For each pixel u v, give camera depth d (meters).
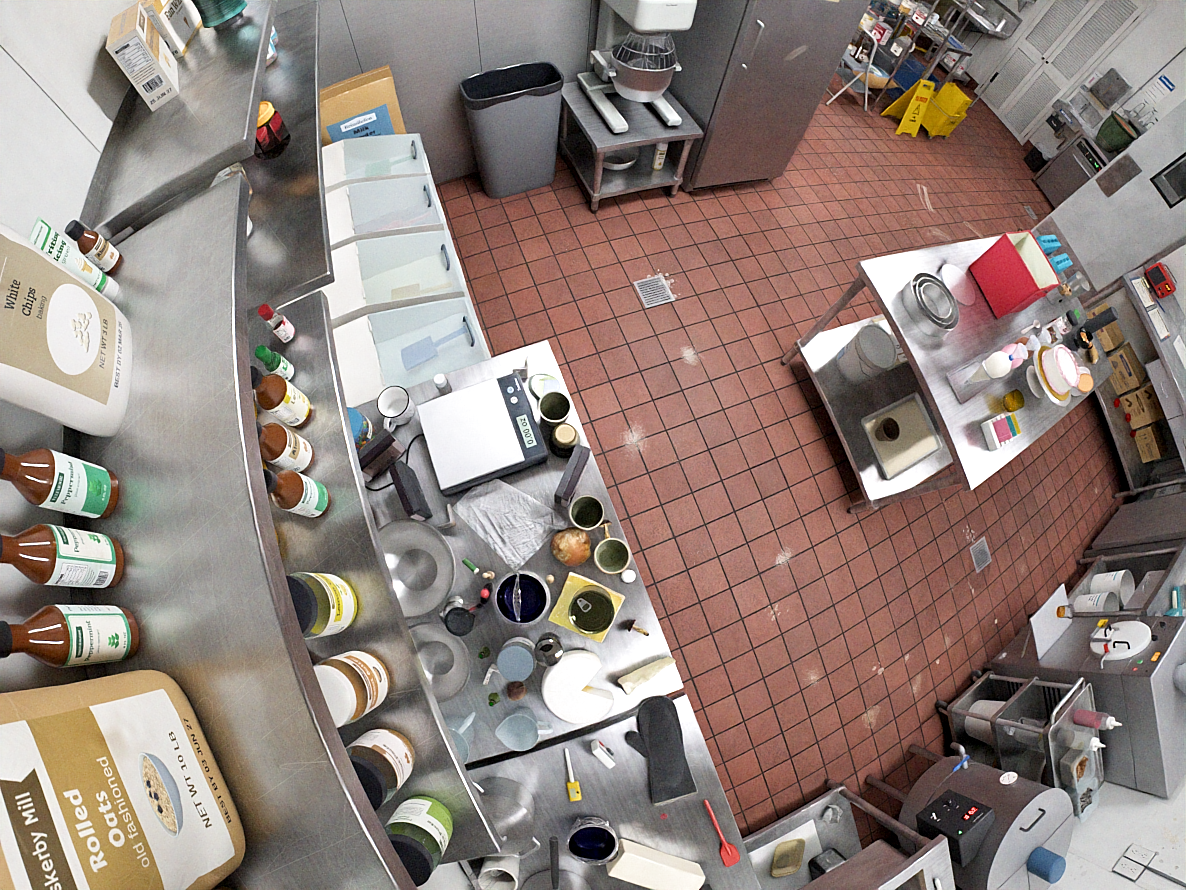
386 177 1.690
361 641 0.658
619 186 2.459
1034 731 1.253
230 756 0.317
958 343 1.498
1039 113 3.083
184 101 0.501
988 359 1.258
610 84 2.095
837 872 1.194
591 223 2.579
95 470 0.340
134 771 0.208
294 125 0.935
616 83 1.875
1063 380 1.291
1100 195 2.165
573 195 2.630
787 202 2.735
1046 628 1.663
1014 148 3.462
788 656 2.040
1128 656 1.132
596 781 1.086
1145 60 1.797
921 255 1.599
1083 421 2.522
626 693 1.088
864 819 1.802
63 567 0.267
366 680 0.560
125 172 0.457
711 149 2.246
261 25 0.566
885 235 2.745
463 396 1.250
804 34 1.524
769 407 2.348
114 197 0.443
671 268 2.526
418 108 2.036
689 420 2.306
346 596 0.634
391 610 0.674
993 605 2.128
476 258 2.483
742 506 2.213
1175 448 2.033
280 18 1.130
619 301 2.452
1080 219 2.443
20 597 0.245
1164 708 0.912
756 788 1.862
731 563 2.143
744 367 2.396
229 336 0.422
